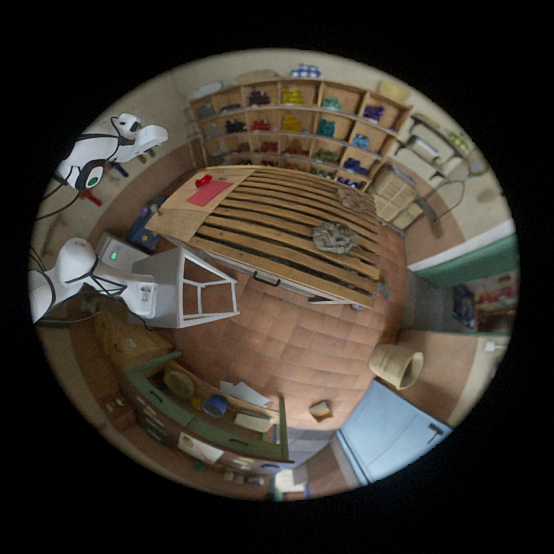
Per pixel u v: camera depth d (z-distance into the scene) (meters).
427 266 0.949
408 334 0.841
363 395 0.778
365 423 0.425
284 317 1.140
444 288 1.090
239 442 0.228
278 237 0.459
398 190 0.823
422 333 0.657
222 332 1.101
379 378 0.833
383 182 0.874
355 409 0.697
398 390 0.502
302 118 0.673
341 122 0.562
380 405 0.488
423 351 0.534
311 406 0.801
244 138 1.163
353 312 1.124
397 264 1.269
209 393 0.711
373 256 0.430
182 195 0.600
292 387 0.906
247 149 1.345
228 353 1.035
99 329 0.456
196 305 1.183
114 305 0.782
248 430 0.545
